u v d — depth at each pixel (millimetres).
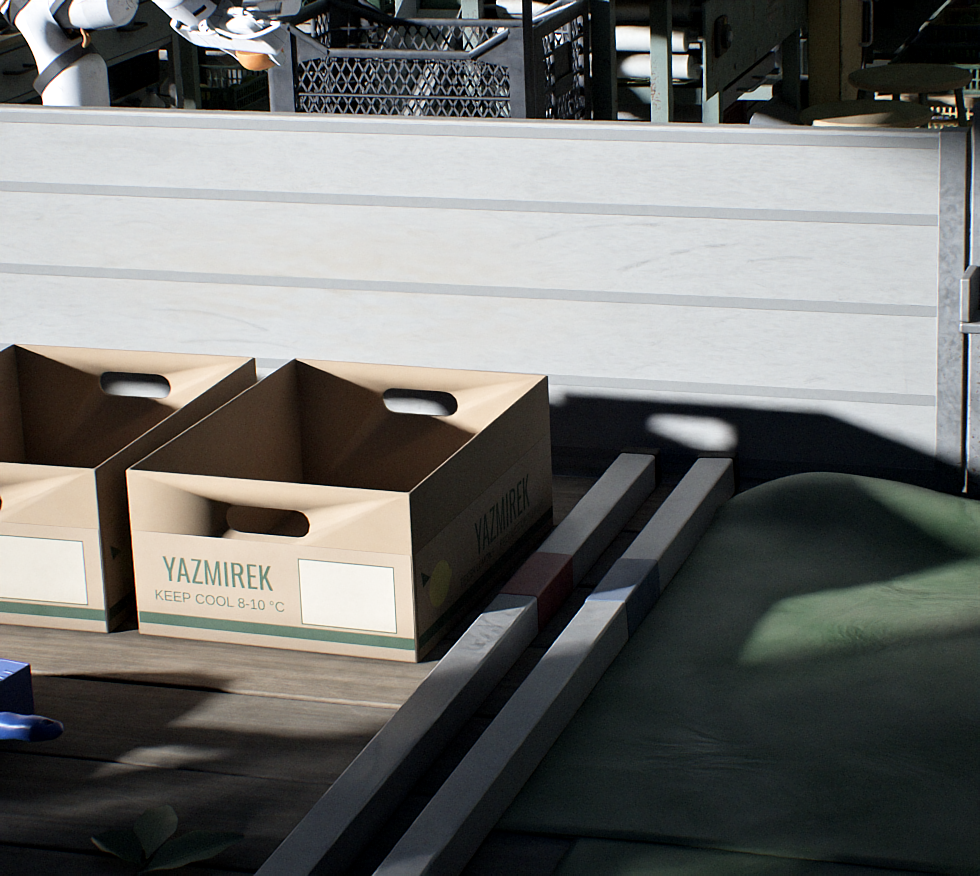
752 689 2474
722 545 2835
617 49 6165
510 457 2777
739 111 8898
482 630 2539
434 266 3085
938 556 2752
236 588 2617
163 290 3203
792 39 7040
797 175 2922
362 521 2547
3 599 2702
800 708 2430
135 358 3025
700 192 2961
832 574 2743
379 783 2229
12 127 3200
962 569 2732
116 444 3065
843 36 7094
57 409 3075
